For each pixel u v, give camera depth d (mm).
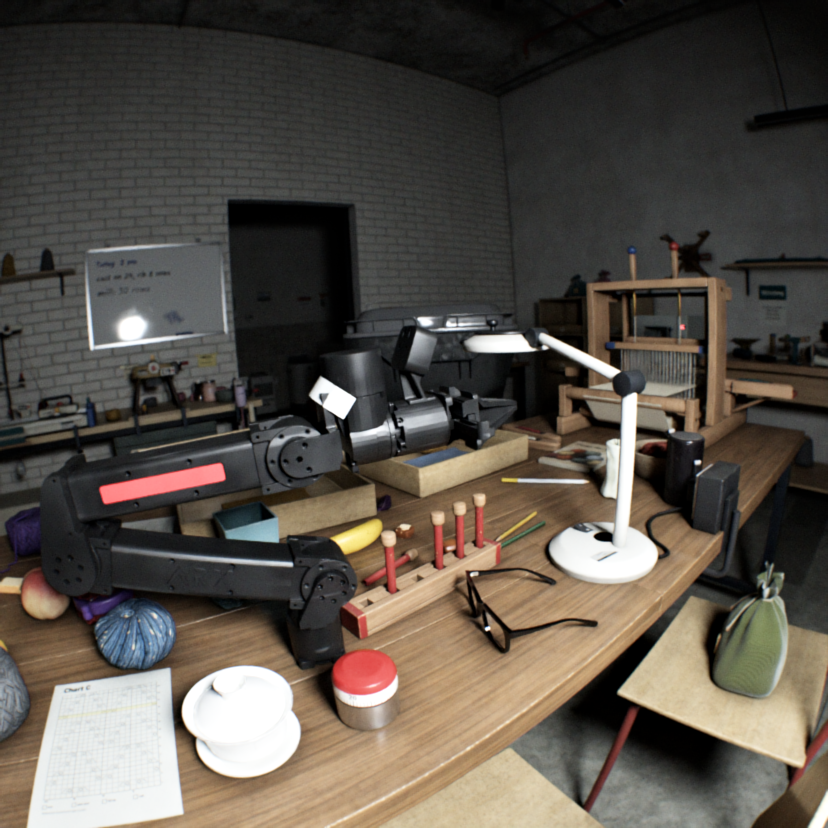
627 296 1447
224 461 411
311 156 3125
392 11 2604
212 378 2968
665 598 552
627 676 1254
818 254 2124
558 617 533
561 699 428
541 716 411
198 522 733
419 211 3715
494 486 1019
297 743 345
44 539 343
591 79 3176
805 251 2194
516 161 4071
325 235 6757
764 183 2310
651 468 941
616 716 1100
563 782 913
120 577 388
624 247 3355
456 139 3836
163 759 325
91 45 2086
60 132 2130
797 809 180
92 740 330
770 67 1992
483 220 4120
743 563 1748
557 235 3879
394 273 3660
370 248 3508
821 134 1879
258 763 325
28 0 1576
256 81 2783
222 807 284
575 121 3428
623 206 3275
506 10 2580
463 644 503
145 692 411
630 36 2726
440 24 2790
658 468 929
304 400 6432
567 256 3838
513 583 626
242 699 335
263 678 375
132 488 384
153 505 393
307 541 496
